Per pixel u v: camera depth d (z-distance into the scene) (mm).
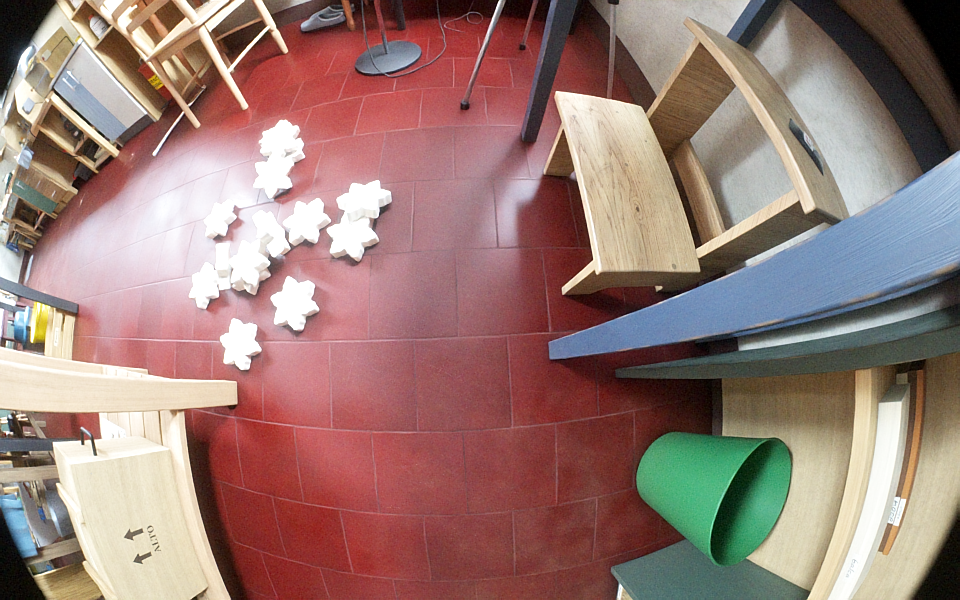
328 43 858
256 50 880
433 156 718
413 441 573
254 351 565
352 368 599
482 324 631
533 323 637
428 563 509
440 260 657
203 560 287
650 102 743
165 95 717
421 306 634
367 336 615
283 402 571
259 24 855
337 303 626
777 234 297
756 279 128
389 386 595
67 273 563
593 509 552
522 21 922
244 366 558
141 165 717
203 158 713
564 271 665
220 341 589
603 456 580
